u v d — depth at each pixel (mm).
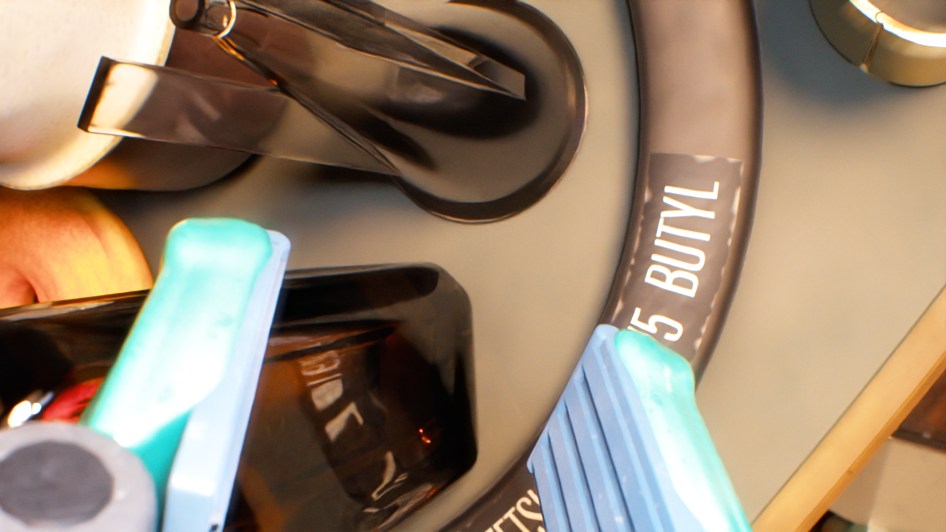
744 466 239
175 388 68
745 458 238
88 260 255
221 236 86
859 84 199
